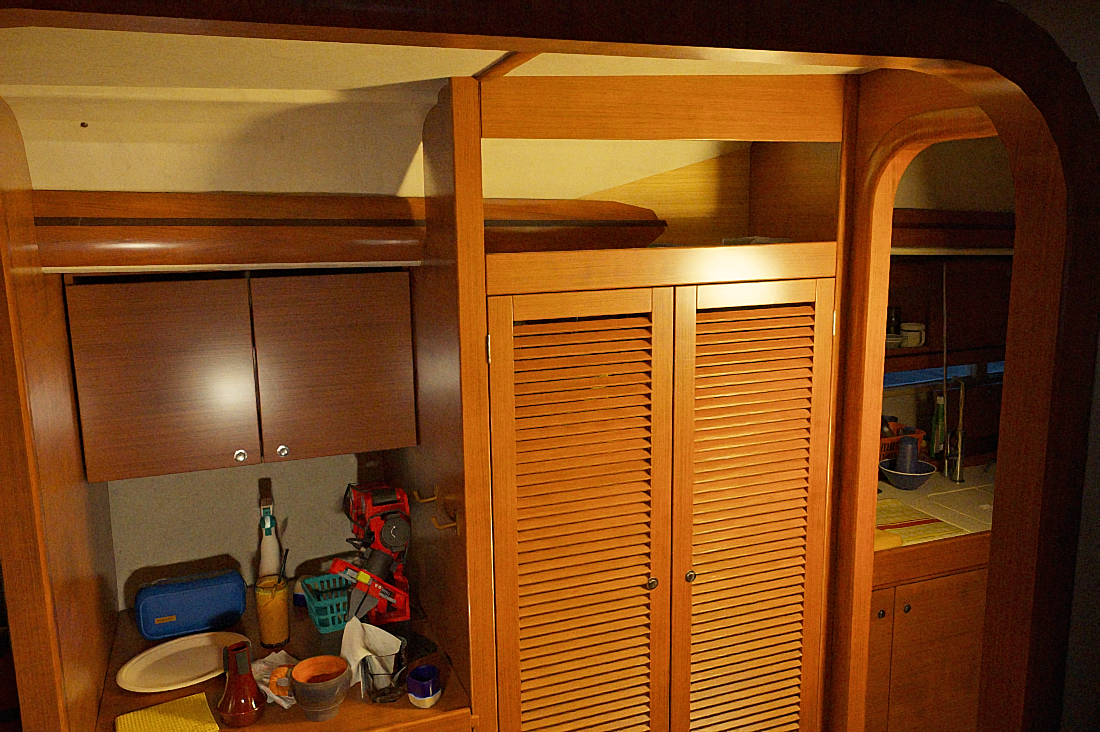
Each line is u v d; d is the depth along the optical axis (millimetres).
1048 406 711
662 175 1993
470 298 1500
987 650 789
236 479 2205
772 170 1992
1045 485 721
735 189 2067
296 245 1643
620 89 1535
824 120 1695
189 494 2148
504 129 1473
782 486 1808
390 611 1834
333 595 2072
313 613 1971
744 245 1678
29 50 1081
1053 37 658
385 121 1627
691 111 1591
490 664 1630
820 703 1939
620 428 1645
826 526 1863
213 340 1754
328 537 2333
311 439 1856
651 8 528
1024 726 760
